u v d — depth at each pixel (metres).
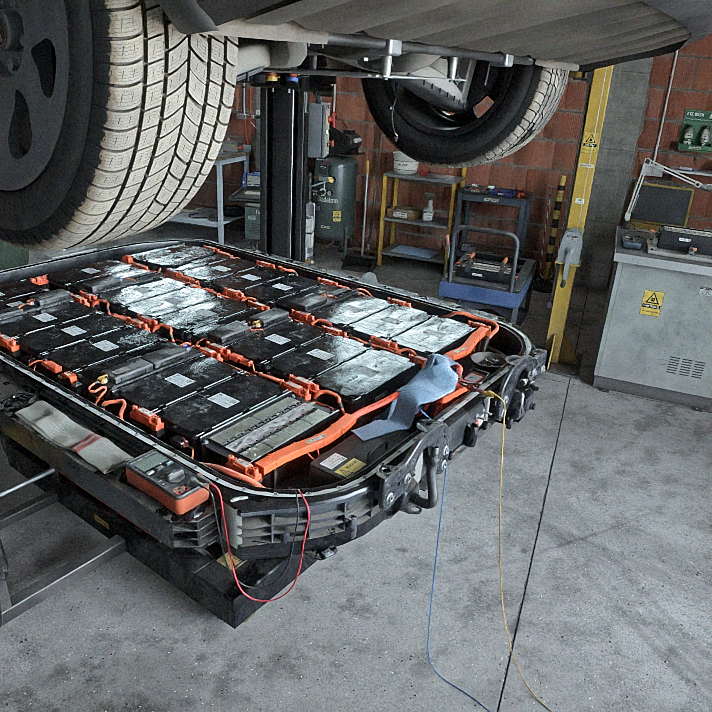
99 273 2.748
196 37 0.967
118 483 1.464
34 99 1.057
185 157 1.077
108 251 3.073
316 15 0.997
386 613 2.268
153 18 0.901
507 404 1.985
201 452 1.631
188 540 1.404
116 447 1.577
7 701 1.855
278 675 2.008
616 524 2.788
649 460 3.277
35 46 1.046
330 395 1.888
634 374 3.885
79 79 0.917
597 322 5.104
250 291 2.635
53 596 2.242
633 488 3.043
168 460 1.461
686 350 3.722
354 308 2.518
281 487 1.629
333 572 2.441
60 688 1.910
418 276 5.955
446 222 5.984
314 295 2.544
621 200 5.554
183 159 1.077
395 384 2.009
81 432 1.622
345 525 1.480
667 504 2.938
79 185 1.009
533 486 3.021
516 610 2.309
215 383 1.887
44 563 2.386
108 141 0.952
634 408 3.794
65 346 2.067
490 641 2.175
